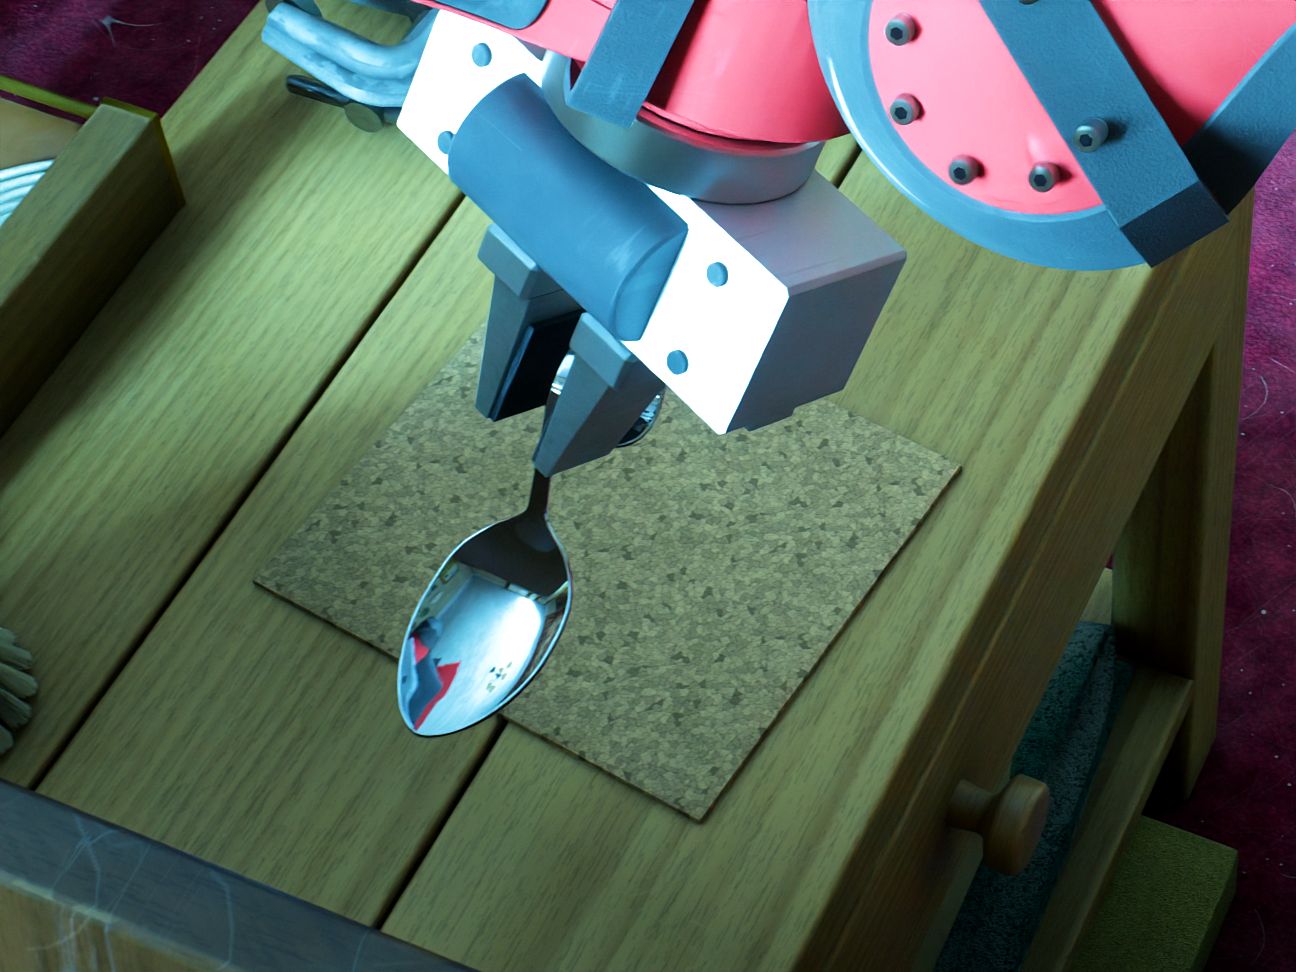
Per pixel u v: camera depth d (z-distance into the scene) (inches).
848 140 46.61
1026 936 55.23
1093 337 44.14
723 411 28.80
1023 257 24.28
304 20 45.54
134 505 41.91
